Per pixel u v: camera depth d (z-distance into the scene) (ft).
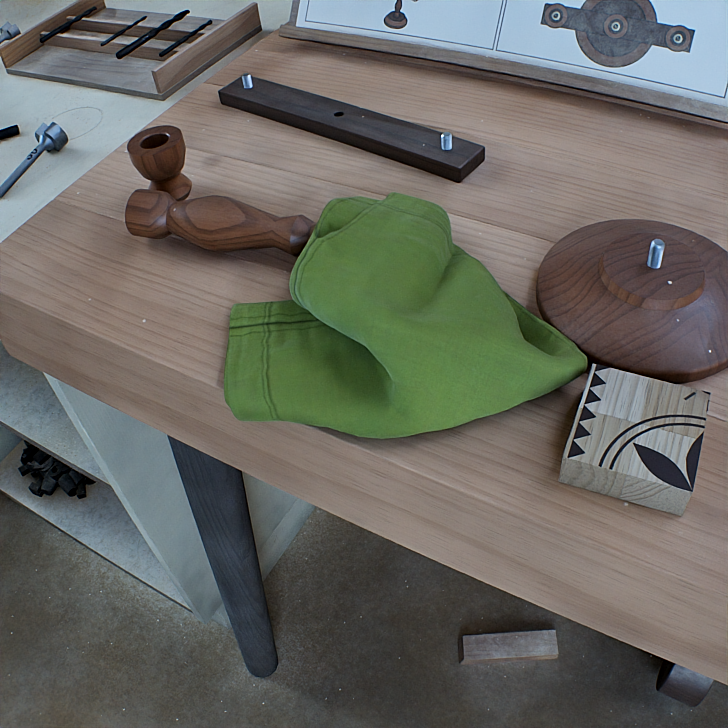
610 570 1.178
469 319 1.304
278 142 2.015
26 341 1.848
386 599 4.028
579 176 1.788
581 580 1.247
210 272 1.676
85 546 4.087
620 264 1.423
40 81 2.645
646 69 1.921
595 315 1.384
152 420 1.746
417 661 3.777
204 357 1.503
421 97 2.108
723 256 1.474
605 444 1.184
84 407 2.499
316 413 1.321
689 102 1.850
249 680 3.786
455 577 4.074
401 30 2.224
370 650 3.842
